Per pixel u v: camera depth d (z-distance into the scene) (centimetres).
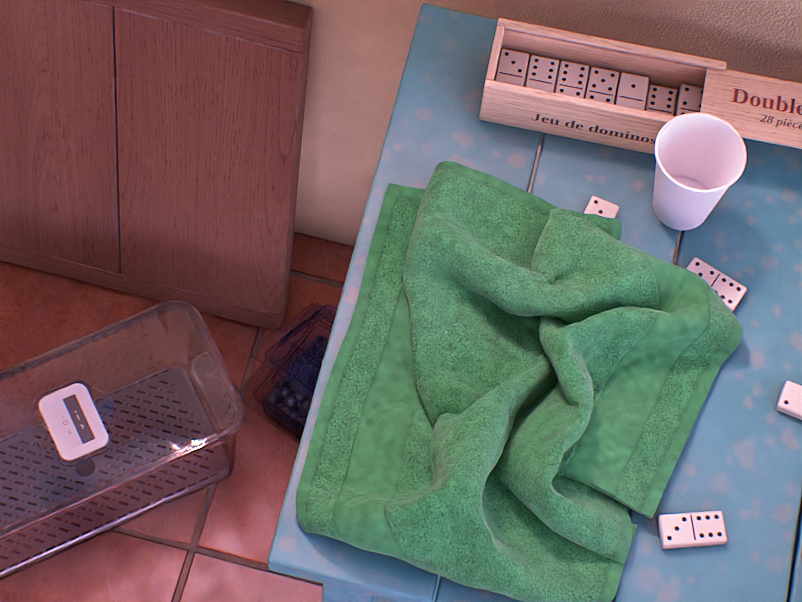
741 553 140.4
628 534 139.1
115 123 187.8
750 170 154.6
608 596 137.1
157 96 183.2
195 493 199.4
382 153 153.7
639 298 145.3
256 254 197.9
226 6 172.8
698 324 144.2
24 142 193.1
